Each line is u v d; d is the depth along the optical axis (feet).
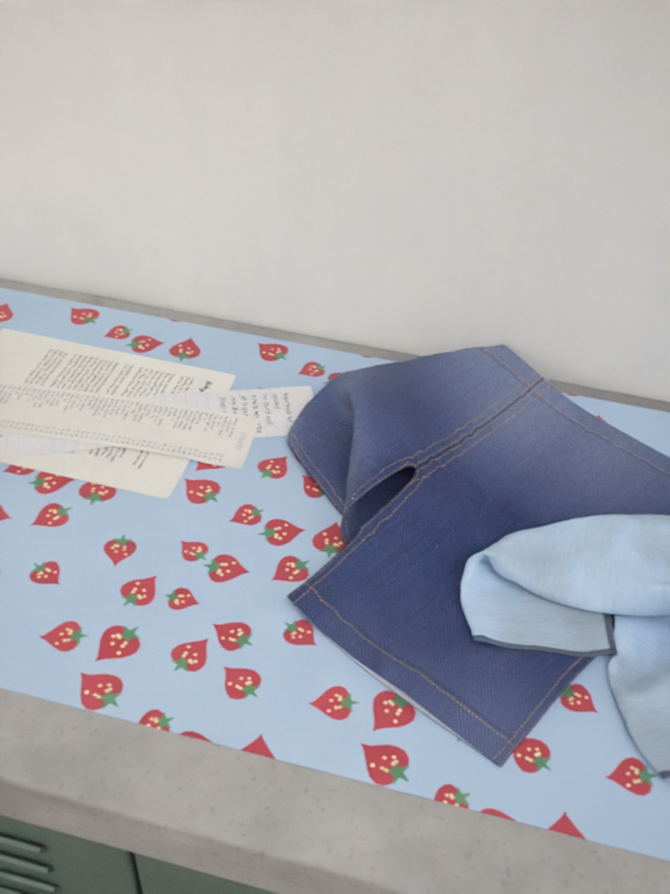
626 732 1.849
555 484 2.327
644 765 1.799
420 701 1.859
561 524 2.179
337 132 2.359
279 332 2.760
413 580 2.066
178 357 2.653
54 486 2.272
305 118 2.356
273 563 2.124
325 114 2.337
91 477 2.296
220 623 2.000
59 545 2.139
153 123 2.469
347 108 2.313
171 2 2.253
